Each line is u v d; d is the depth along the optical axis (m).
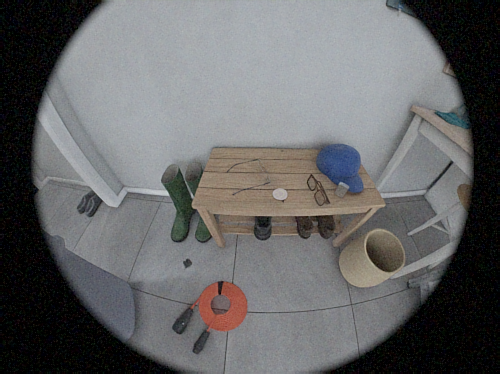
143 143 0.764
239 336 0.473
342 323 0.475
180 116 0.655
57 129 0.512
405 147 0.599
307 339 0.447
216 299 0.597
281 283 0.653
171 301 0.569
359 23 0.367
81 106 0.594
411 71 0.433
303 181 0.573
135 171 0.928
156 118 0.661
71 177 1.076
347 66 0.476
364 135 0.668
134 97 0.586
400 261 0.453
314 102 0.587
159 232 0.854
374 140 0.681
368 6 0.322
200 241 0.801
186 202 0.862
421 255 0.626
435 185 0.849
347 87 0.529
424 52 0.368
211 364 0.374
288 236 0.846
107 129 0.701
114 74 0.505
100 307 0.319
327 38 0.421
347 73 0.493
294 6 0.364
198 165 0.800
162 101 0.605
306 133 0.689
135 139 0.747
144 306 0.529
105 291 0.384
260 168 0.633
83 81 0.505
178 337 0.448
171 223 0.907
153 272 0.668
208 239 0.816
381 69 0.458
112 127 0.693
